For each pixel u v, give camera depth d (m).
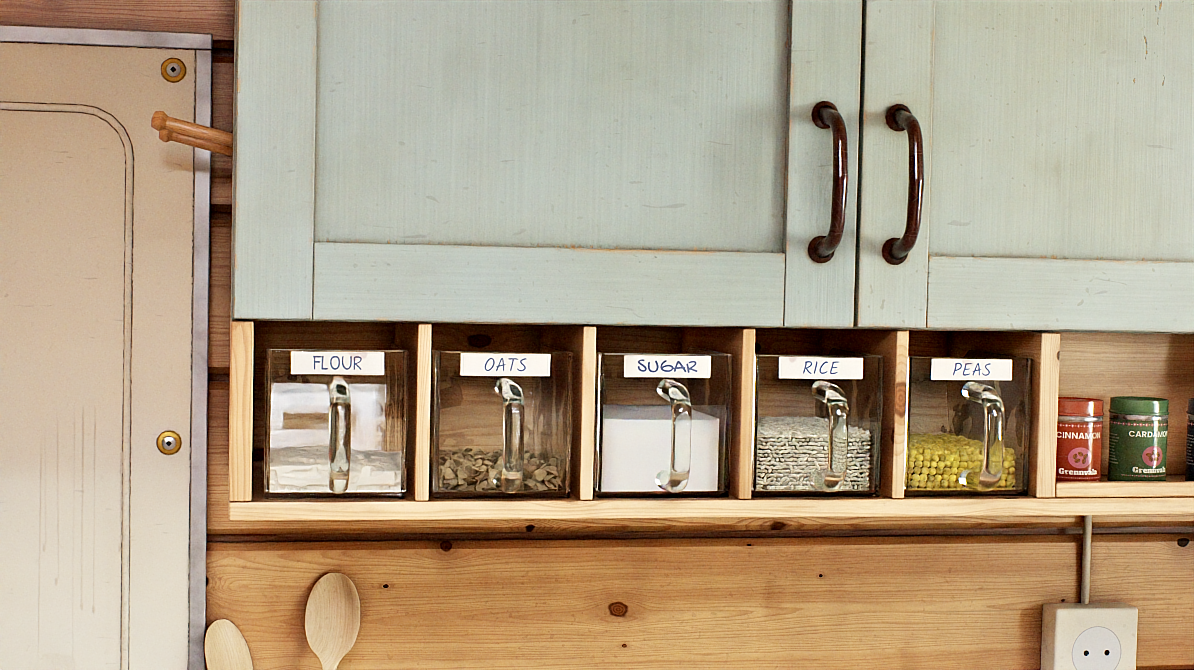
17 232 1.541
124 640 1.572
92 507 1.564
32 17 1.551
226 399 1.598
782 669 1.710
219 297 1.593
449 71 1.330
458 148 1.334
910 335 1.604
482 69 1.335
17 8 1.548
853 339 1.501
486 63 1.335
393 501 1.335
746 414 1.383
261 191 1.300
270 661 1.616
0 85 1.532
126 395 1.562
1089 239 1.435
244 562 1.608
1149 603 1.781
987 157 1.415
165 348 1.569
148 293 1.564
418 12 1.324
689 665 1.692
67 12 1.556
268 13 1.295
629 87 1.357
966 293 1.409
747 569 1.699
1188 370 1.613
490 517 1.348
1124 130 1.437
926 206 1.399
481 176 1.339
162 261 1.565
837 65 1.380
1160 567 1.781
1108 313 1.433
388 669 1.637
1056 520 1.758
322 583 1.617
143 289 1.563
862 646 1.725
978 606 1.746
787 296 1.381
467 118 1.335
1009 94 1.416
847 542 1.719
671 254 1.362
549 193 1.349
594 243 1.358
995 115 1.415
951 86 1.407
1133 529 1.792
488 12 1.334
